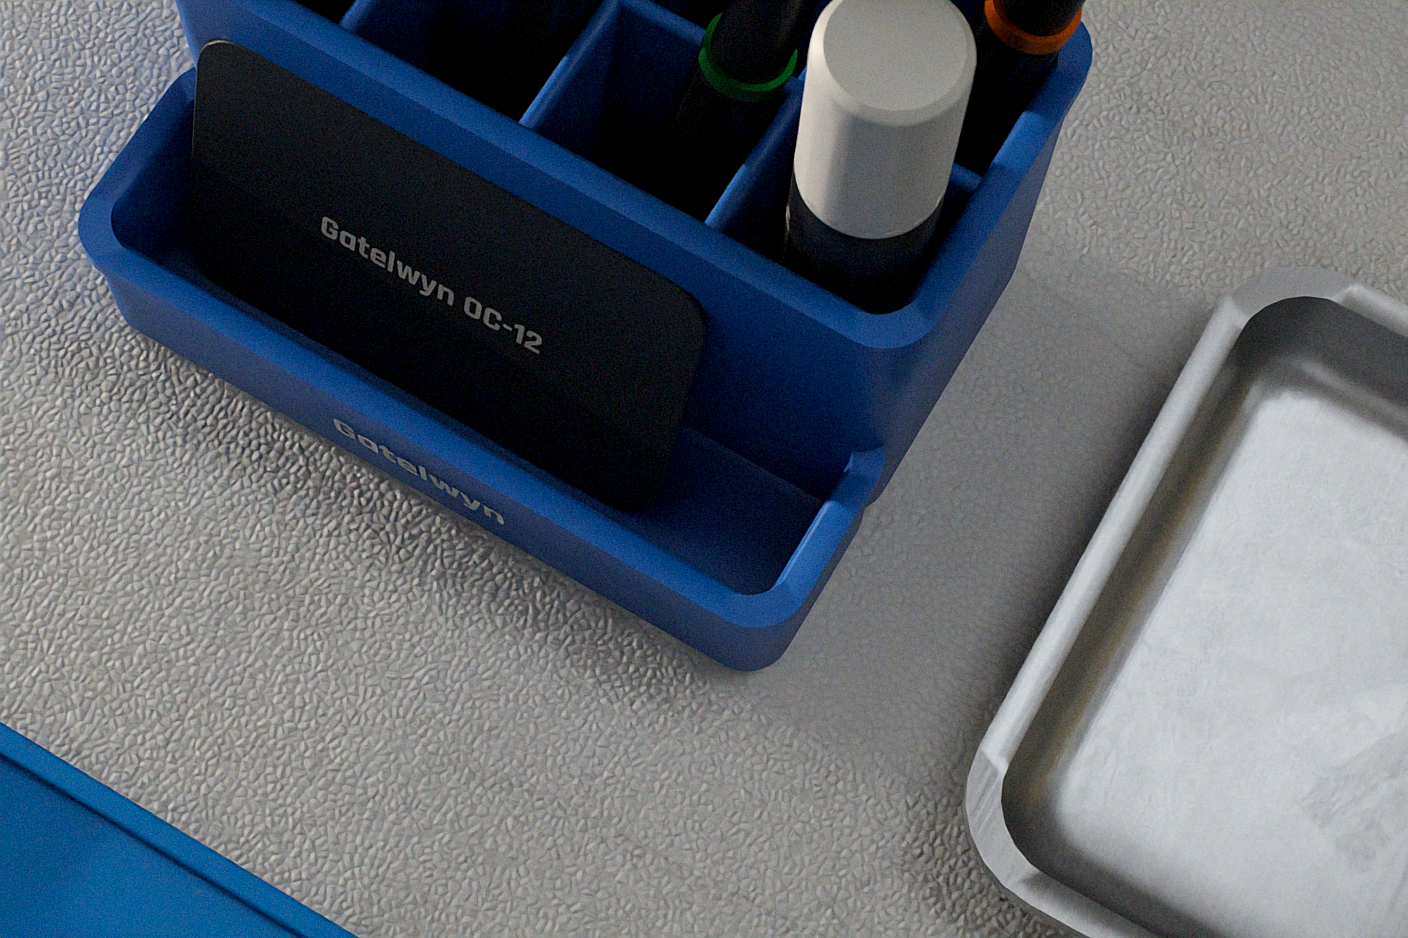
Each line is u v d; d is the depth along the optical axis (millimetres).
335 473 425
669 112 397
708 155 371
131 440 426
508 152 366
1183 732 414
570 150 390
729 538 418
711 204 385
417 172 387
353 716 412
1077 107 452
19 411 427
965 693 416
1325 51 457
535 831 407
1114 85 453
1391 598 422
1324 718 415
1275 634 420
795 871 406
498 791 409
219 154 407
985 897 406
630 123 407
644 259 376
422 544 422
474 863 405
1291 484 428
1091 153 449
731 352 388
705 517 419
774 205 389
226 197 413
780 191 388
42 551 420
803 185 347
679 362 387
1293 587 422
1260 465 429
